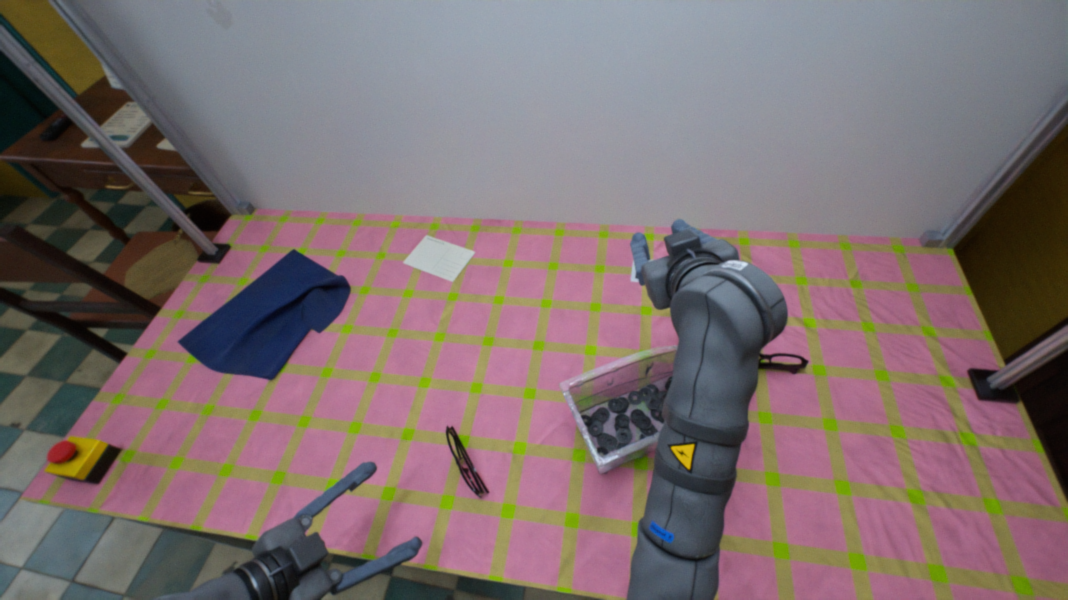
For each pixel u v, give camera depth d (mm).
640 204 1086
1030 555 690
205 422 934
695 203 1060
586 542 751
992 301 1573
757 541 731
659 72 831
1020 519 717
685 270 471
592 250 1109
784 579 699
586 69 847
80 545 1512
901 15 707
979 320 916
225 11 859
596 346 957
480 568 742
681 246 500
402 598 1347
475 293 1064
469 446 859
